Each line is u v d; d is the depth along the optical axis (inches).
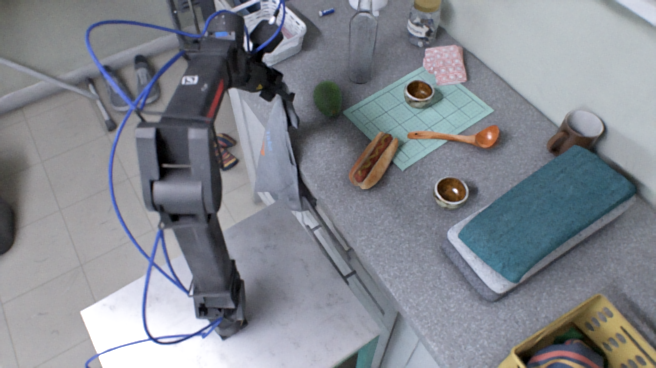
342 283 37.02
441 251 39.13
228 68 29.42
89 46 24.60
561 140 42.74
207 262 27.97
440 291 37.26
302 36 50.54
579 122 43.53
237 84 33.49
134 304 36.12
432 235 39.93
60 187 85.62
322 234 54.02
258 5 72.48
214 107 26.31
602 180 37.20
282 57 50.98
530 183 37.04
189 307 35.99
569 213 35.54
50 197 84.47
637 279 37.78
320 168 43.70
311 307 35.98
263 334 34.88
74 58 95.80
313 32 54.00
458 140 44.71
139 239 79.92
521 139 45.52
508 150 44.80
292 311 35.81
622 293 37.15
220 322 33.03
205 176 23.02
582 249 39.21
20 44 88.30
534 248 33.84
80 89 92.61
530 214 35.56
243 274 37.43
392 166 43.81
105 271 76.79
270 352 34.18
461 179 43.02
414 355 45.99
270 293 36.58
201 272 28.87
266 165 47.25
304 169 43.64
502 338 35.27
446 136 44.77
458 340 35.19
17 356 69.56
